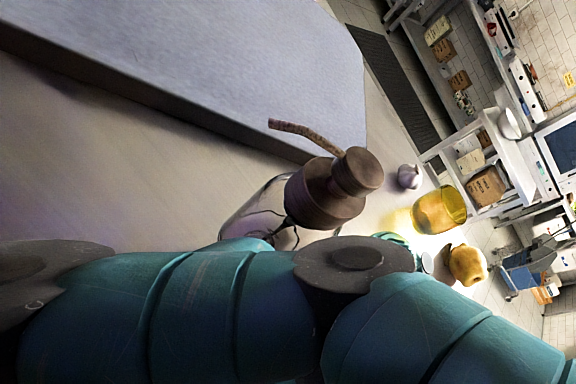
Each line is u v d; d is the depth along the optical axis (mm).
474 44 3157
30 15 180
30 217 171
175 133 247
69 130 196
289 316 50
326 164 197
